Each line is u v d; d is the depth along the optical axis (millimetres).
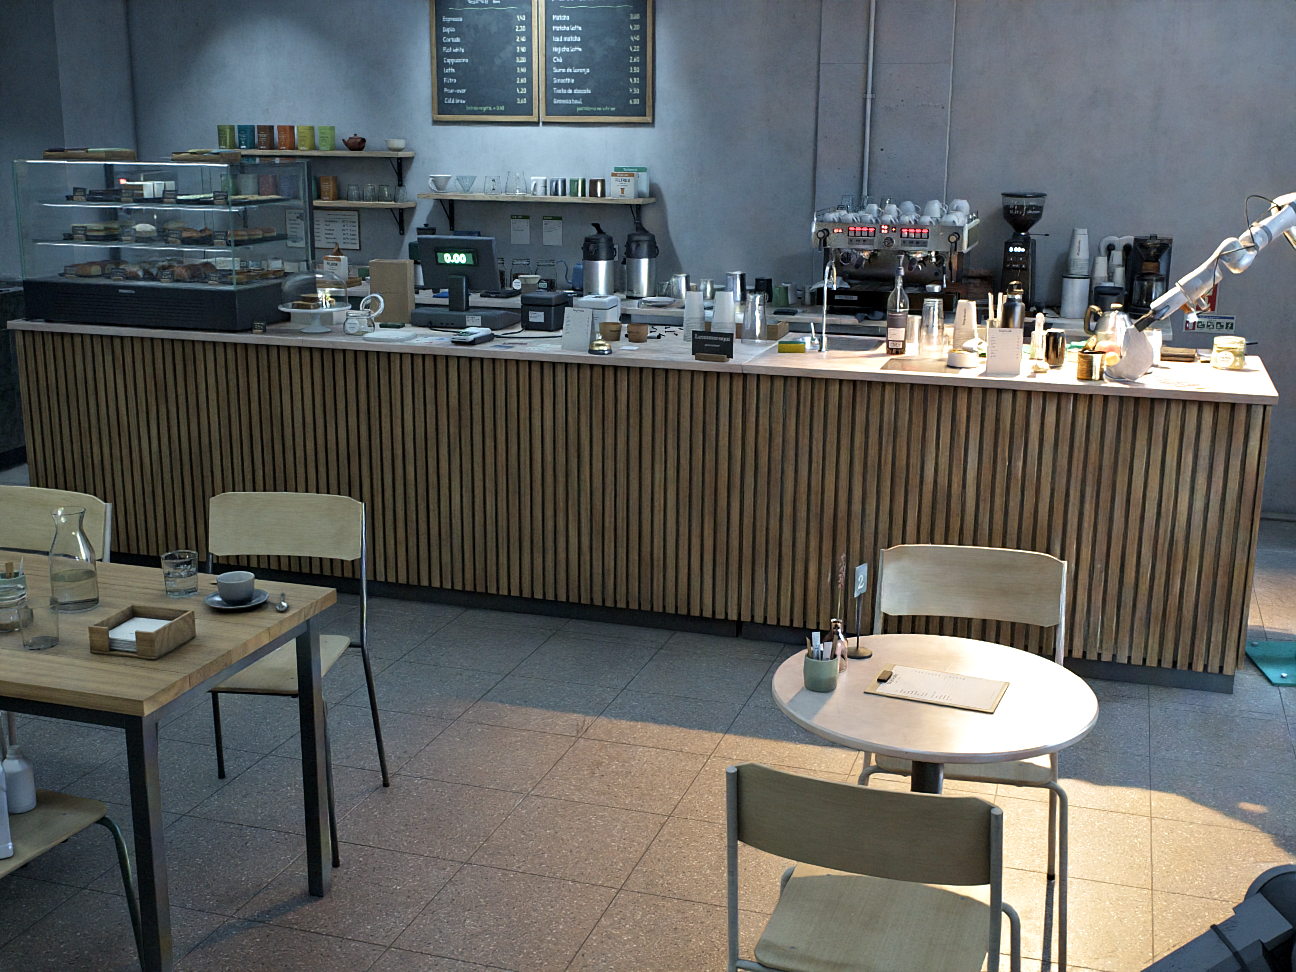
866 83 7035
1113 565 4717
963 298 6755
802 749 4301
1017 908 3442
